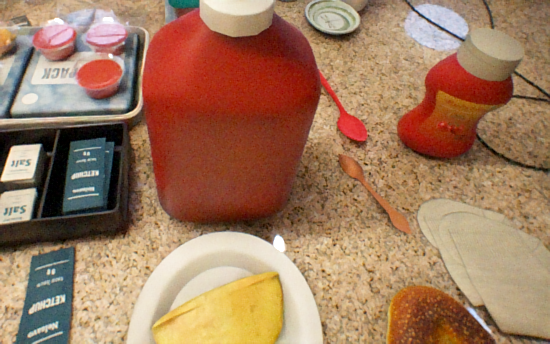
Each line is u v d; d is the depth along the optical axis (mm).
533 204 487
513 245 437
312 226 443
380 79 619
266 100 297
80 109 496
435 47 685
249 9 270
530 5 801
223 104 294
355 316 384
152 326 356
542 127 574
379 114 568
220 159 340
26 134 454
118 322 367
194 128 307
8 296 378
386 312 389
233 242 410
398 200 474
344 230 443
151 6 707
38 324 361
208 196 384
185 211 408
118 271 396
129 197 451
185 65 291
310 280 404
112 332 362
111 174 465
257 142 326
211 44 287
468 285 408
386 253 429
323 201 466
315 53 651
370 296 398
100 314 370
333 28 688
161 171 368
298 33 338
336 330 375
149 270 399
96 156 446
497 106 437
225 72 290
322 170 495
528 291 405
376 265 419
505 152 537
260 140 325
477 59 404
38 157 447
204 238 410
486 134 557
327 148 519
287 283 387
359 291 400
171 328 351
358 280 407
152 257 408
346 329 376
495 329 393
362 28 708
